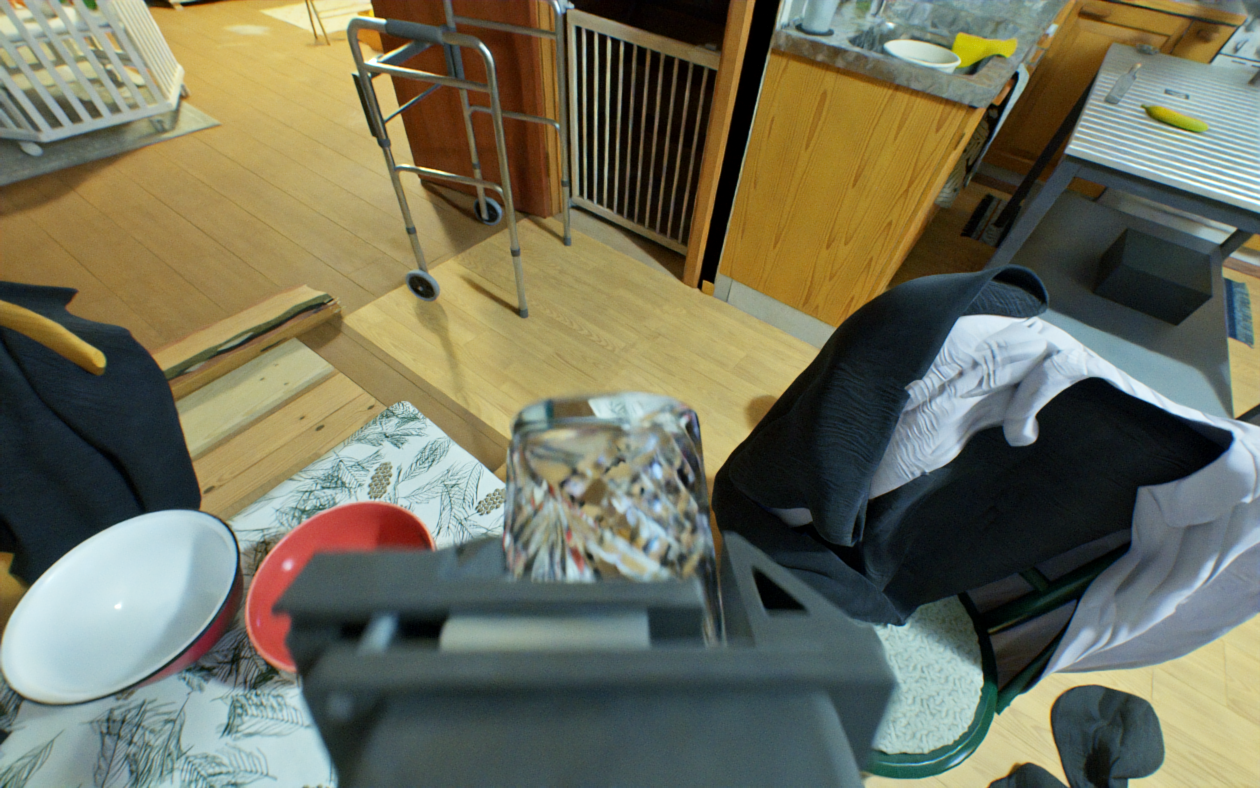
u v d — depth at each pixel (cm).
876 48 153.6
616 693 8.8
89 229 201.9
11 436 63.9
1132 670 123.8
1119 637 63.4
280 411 153.2
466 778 7.5
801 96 141.3
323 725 9.0
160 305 177.9
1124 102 153.8
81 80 225.9
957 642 77.5
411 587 10.4
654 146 193.1
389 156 151.1
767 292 188.0
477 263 207.3
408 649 9.0
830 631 12.6
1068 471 63.6
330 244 207.8
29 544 70.8
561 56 165.3
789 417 77.7
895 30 150.2
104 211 210.3
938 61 144.6
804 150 149.6
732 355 184.1
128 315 173.7
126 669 42.9
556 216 233.8
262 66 319.6
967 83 118.3
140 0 256.5
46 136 225.2
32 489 68.2
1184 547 56.4
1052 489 65.8
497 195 232.0
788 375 179.8
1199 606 64.1
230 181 232.1
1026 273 59.5
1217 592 62.2
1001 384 60.7
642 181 262.2
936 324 60.6
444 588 10.4
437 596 10.2
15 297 63.0
